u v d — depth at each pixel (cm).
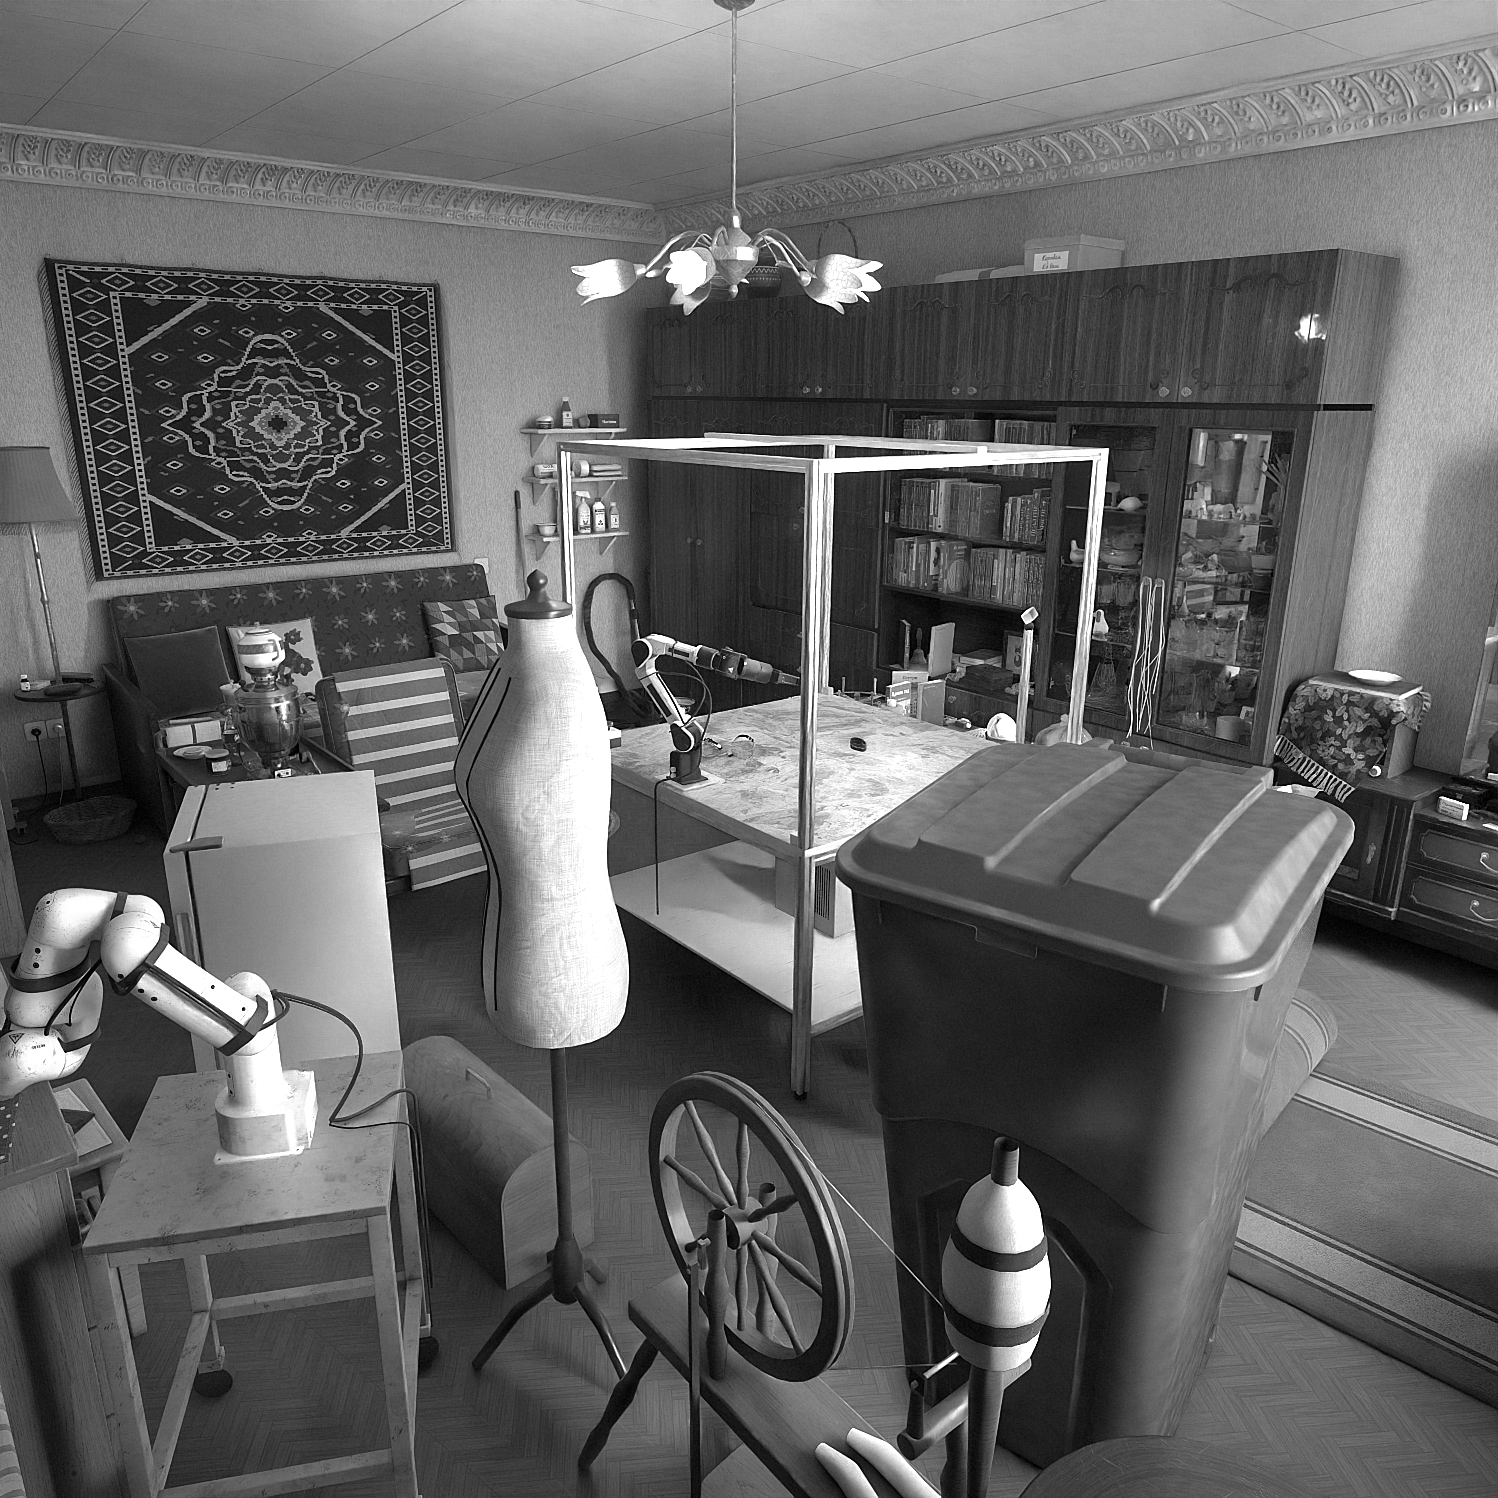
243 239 524.6
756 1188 277.7
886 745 374.4
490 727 181.0
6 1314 169.2
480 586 614.9
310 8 303.2
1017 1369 149.9
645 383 673.1
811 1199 160.2
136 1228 164.6
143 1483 174.3
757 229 599.3
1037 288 427.6
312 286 546.1
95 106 410.8
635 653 329.1
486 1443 210.0
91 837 483.2
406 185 547.1
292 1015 270.4
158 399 516.8
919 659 534.0
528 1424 214.0
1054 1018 164.7
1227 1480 133.4
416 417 591.9
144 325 506.9
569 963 188.5
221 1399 218.8
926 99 392.8
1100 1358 187.0
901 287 477.7
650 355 620.7
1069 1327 187.7
